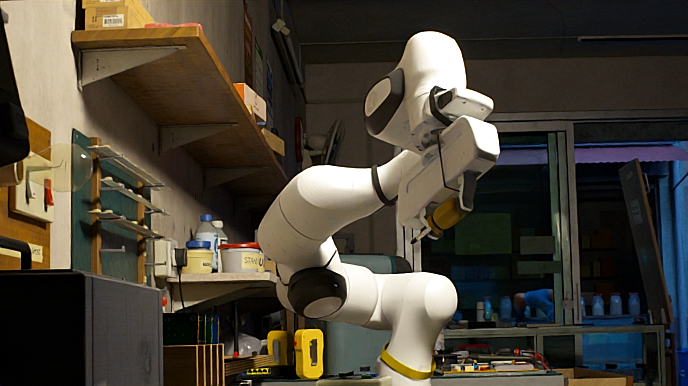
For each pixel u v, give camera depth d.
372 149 8.510
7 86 0.398
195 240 3.069
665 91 8.475
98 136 2.119
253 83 4.900
